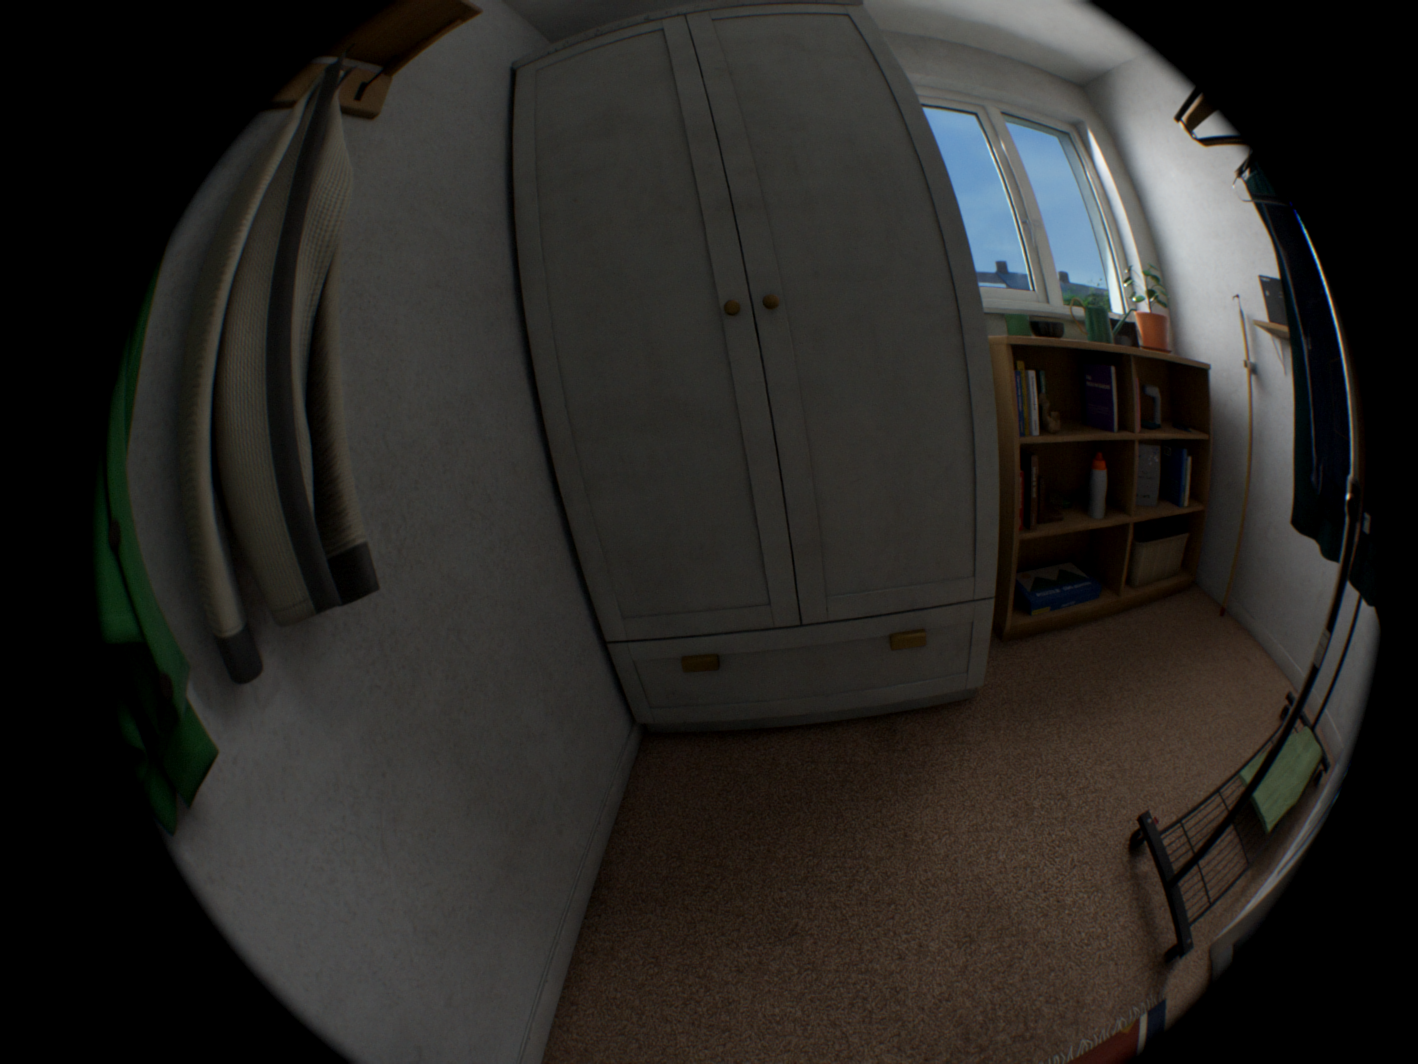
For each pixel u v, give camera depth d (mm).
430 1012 204
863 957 561
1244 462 814
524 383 902
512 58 511
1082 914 440
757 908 724
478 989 333
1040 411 1190
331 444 293
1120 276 1138
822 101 613
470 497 708
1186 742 664
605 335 872
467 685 631
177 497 132
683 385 903
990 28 458
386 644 472
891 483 942
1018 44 492
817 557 1009
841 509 973
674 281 821
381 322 458
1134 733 807
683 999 512
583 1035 396
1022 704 1089
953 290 772
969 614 1032
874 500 959
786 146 678
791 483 954
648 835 946
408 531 547
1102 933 362
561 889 696
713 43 534
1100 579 1397
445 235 564
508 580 802
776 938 644
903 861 762
